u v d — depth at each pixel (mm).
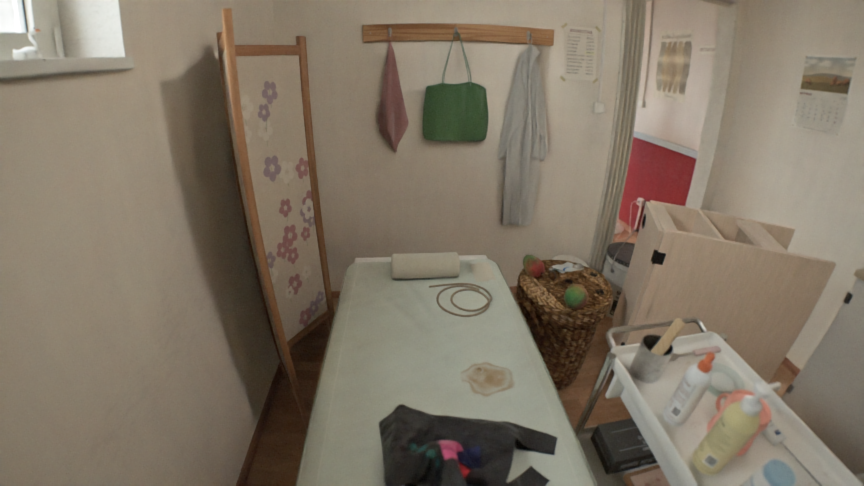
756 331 1072
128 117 704
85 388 539
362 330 1036
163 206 862
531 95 1746
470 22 1656
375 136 1916
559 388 1535
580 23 1631
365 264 1398
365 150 1948
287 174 1422
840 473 327
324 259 1732
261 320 1537
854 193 1031
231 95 766
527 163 1884
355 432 708
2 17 460
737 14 1509
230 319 1236
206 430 972
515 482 560
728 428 384
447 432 699
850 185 1049
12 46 485
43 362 452
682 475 423
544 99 1755
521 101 1747
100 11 613
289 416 1461
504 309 1104
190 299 980
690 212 1371
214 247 1148
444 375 862
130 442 635
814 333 1227
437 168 1991
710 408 536
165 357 826
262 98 1225
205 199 1091
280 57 1248
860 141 979
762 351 1077
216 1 1059
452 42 1633
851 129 1016
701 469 422
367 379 859
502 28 1637
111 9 614
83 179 577
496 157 1960
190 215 1000
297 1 1606
